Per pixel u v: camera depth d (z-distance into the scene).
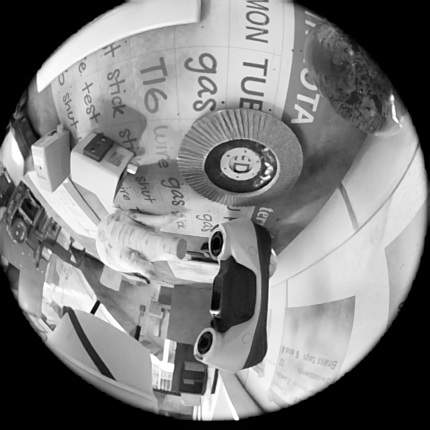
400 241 0.055
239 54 0.075
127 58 0.075
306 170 0.148
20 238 1.282
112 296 4.555
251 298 0.157
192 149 0.135
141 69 0.085
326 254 0.185
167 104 0.112
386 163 0.080
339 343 0.079
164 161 0.161
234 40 0.066
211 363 0.102
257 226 0.219
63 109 0.100
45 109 0.090
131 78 0.091
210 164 0.152
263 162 0.145
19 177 1.495
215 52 0.076
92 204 0.249
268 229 0.242
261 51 0.070
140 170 0.173
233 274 0.166
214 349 0.108
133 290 4.845
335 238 0.170
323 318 0.135
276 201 0.190
